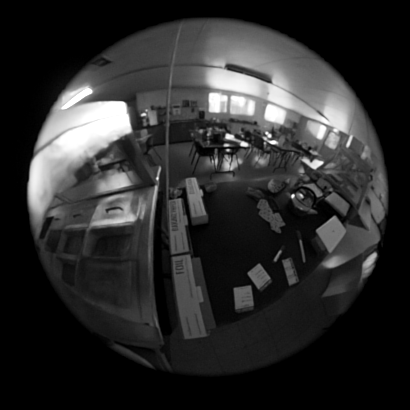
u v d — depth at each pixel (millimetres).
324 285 655
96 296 161
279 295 317
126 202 495
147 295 211
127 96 2468
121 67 605
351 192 672
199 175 2282
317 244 439
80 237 338
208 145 1637
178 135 3792
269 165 2880
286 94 1978
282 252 473
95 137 122
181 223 501
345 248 918
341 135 2448
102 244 353
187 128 3684
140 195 538
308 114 3305
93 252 321
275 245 507
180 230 474
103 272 236
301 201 607
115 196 524
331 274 718
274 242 520
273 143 2226
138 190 568
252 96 3548
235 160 2929
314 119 3643
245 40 360
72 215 349
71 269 208
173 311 300
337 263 798
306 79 709
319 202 699
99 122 124
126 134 253
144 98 2747
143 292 215
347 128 1493
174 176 2238
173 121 3782
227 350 367
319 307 465
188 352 344
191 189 684
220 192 811
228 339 468
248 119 4405
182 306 253
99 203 475
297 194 665
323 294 563
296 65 493
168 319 228
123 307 171
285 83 1274
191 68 1313
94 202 477
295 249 476
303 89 1143
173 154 3150
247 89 2678
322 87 625
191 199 620
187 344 419
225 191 821
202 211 559
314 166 1087
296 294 704
